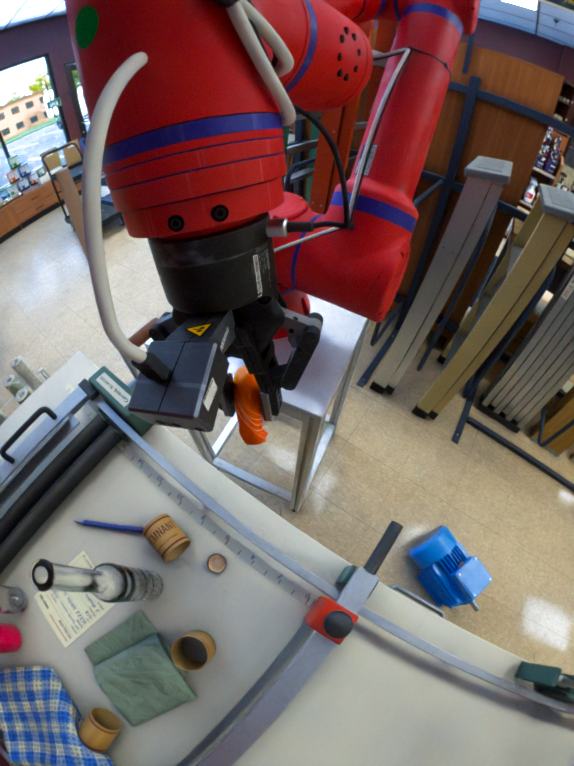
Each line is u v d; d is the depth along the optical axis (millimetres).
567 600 978
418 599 461
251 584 417
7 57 1687
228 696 319
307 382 647
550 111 630
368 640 365
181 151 103
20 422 563
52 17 1667
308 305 727
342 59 137
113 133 97
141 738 265
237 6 62
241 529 424
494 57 604
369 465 1456
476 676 284
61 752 192
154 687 303
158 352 160
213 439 1535
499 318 986
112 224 2956
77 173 2281
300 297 683
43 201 3269
